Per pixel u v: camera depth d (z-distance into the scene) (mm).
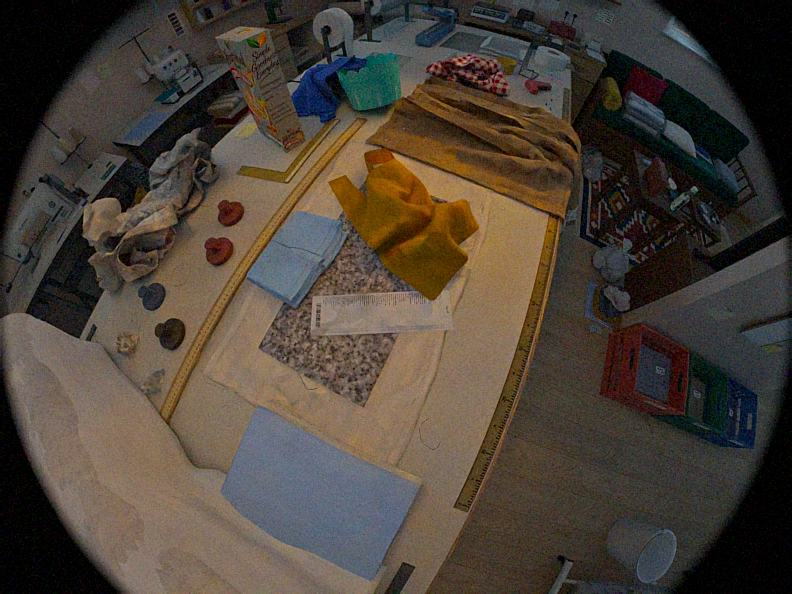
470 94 720
